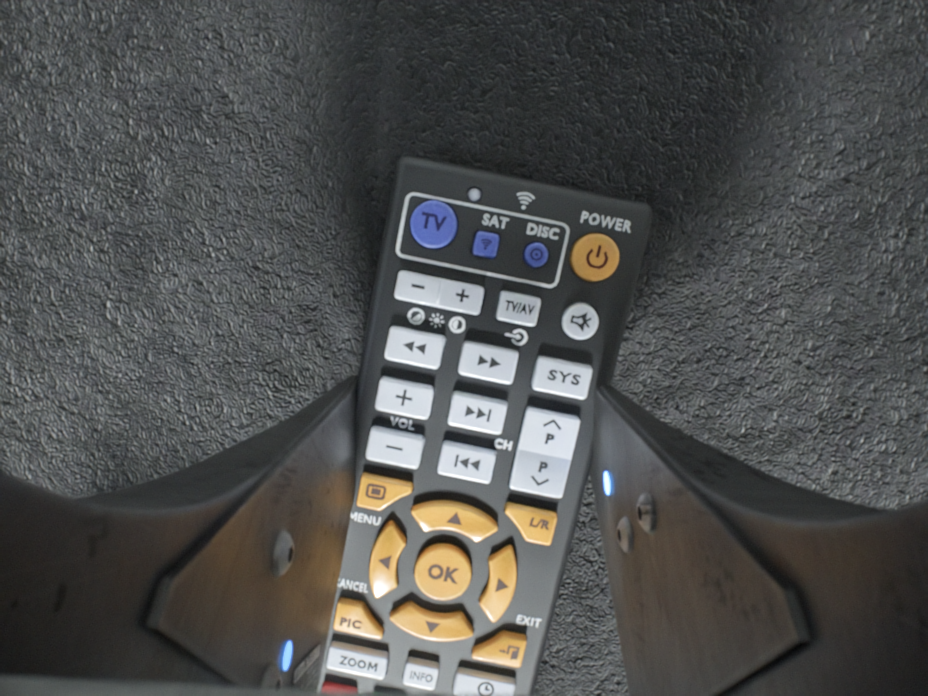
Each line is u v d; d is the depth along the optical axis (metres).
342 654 0.145
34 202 0.156
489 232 0.135
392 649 0.146
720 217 0.150
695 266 0.152
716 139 0.148
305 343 0.158
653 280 0.153
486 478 0.138
